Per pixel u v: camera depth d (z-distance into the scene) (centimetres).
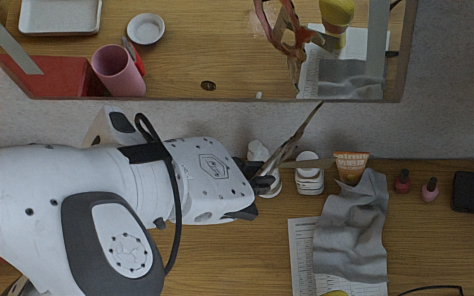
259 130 99.2
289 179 106.8
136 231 49.3
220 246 103.4
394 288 101.0
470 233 103.7
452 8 69.8
